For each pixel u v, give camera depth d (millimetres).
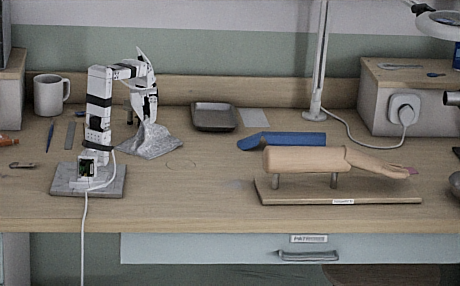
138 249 2174
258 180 2297
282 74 2771
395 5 2726
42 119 2598
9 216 2089
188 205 2190
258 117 2709
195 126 2621
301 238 2208
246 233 2189
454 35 2182
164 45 2698
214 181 2314
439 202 2286
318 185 2292
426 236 2244
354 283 2428
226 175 2349
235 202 2219
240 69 2751
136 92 2361
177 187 2271
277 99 2778
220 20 2687
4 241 2169
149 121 2423
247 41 2720
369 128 2670
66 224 2106
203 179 2320
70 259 2936
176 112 2706
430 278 2474
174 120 2651
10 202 2149
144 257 2184
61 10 2626
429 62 2745
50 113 2611
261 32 2714
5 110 2491
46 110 2605
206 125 2630
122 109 2701
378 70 2651
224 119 2678
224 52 2726
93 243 2923
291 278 3051
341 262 2247
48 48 2665
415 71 2663
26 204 2145
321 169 2233
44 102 2596
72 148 2437
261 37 2720
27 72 2665
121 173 2292
